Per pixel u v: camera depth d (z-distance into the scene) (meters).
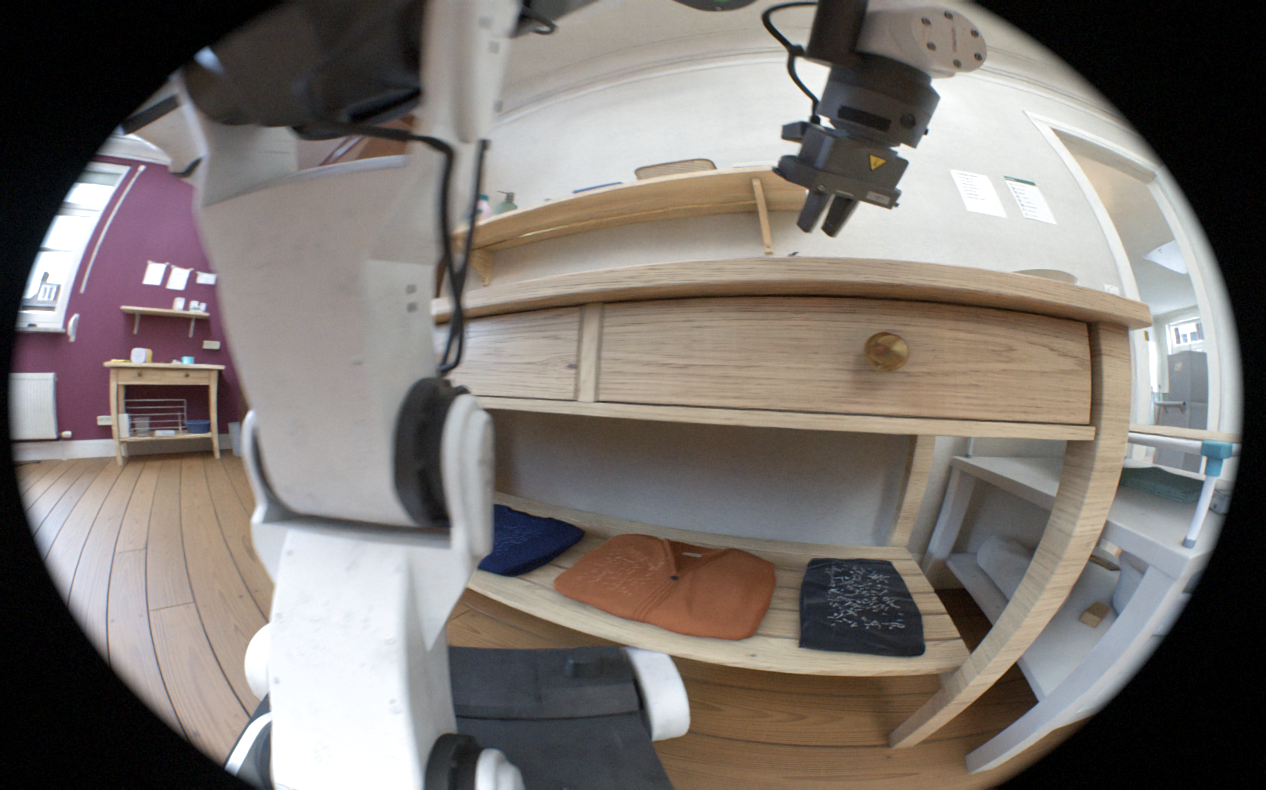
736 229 0.850
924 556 0.629
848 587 0.445
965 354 0.195
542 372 0.346
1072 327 0.141
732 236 0.856
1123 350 0.105
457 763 0.077
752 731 0.272
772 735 0.254
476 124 0.113
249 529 0.698
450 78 0.073
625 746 0.187
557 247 1.085
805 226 0.267
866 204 0.692
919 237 0.642
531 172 1.151
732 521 0.871
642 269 0.271
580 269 1.047
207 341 1.354
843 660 0.278
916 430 0.215
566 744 0.185
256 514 0.163
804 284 0.226
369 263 0.127
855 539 0.736
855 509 0.742
